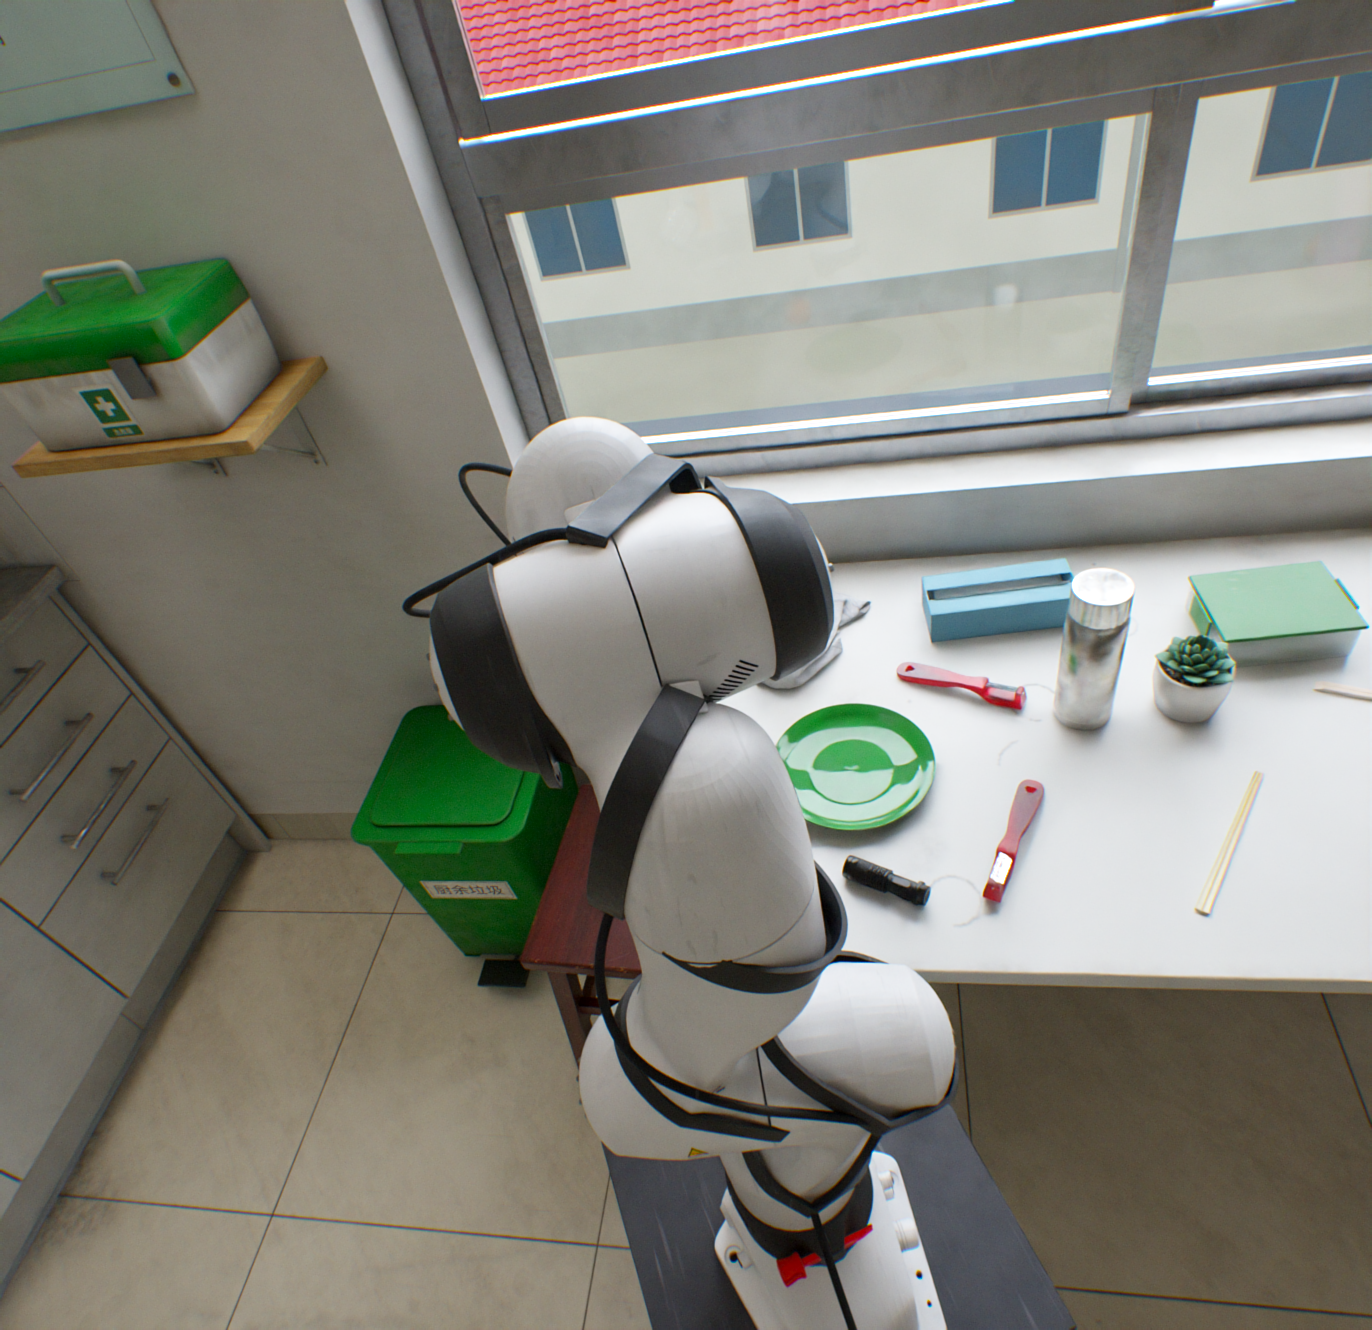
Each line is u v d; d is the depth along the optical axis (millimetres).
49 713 1643
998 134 1088
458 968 1884
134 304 1097
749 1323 803
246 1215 1605
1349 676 1089
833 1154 618
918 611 1304
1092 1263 1340
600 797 456
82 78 1068
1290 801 985
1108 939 912
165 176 1141
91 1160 1728
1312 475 1240
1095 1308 1302
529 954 1365
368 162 1101
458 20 1073
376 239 1165
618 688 448
